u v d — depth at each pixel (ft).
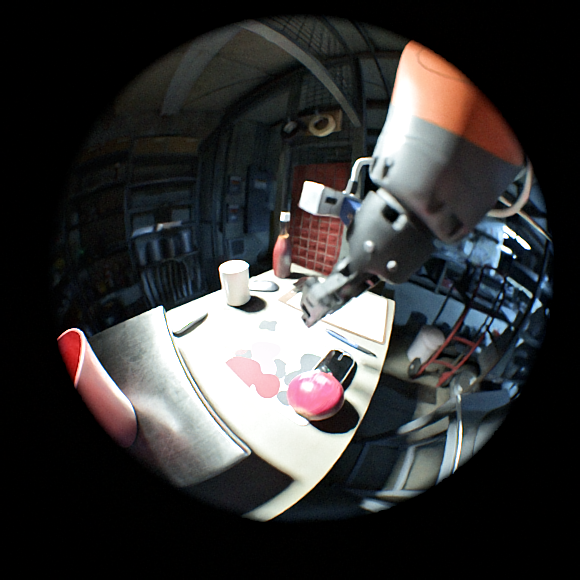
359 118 1.075
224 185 3.694
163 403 0.193
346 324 1.133
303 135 1.593
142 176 2.701
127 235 2.420
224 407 0.442
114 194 1.820
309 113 1.548
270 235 10.206
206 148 4.104
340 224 1.923
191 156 3.603
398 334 4.631
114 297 2.697
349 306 1.373
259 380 0.636
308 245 2.347
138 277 3.387
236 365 0.696
